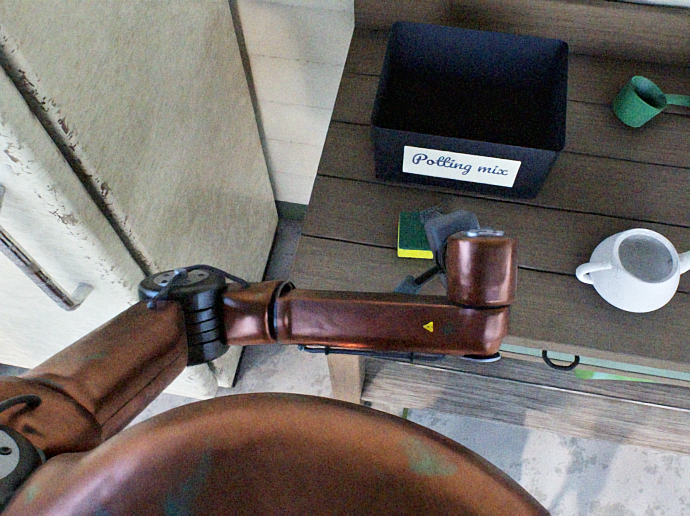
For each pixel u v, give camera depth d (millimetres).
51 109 731
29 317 1209
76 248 880
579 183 1089
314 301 723
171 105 1047
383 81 1054
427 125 1103
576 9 1149
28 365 1569
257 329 727
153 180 1023
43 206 785
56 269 964
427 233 814
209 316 728
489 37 1067
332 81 1472
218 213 1367
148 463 336
